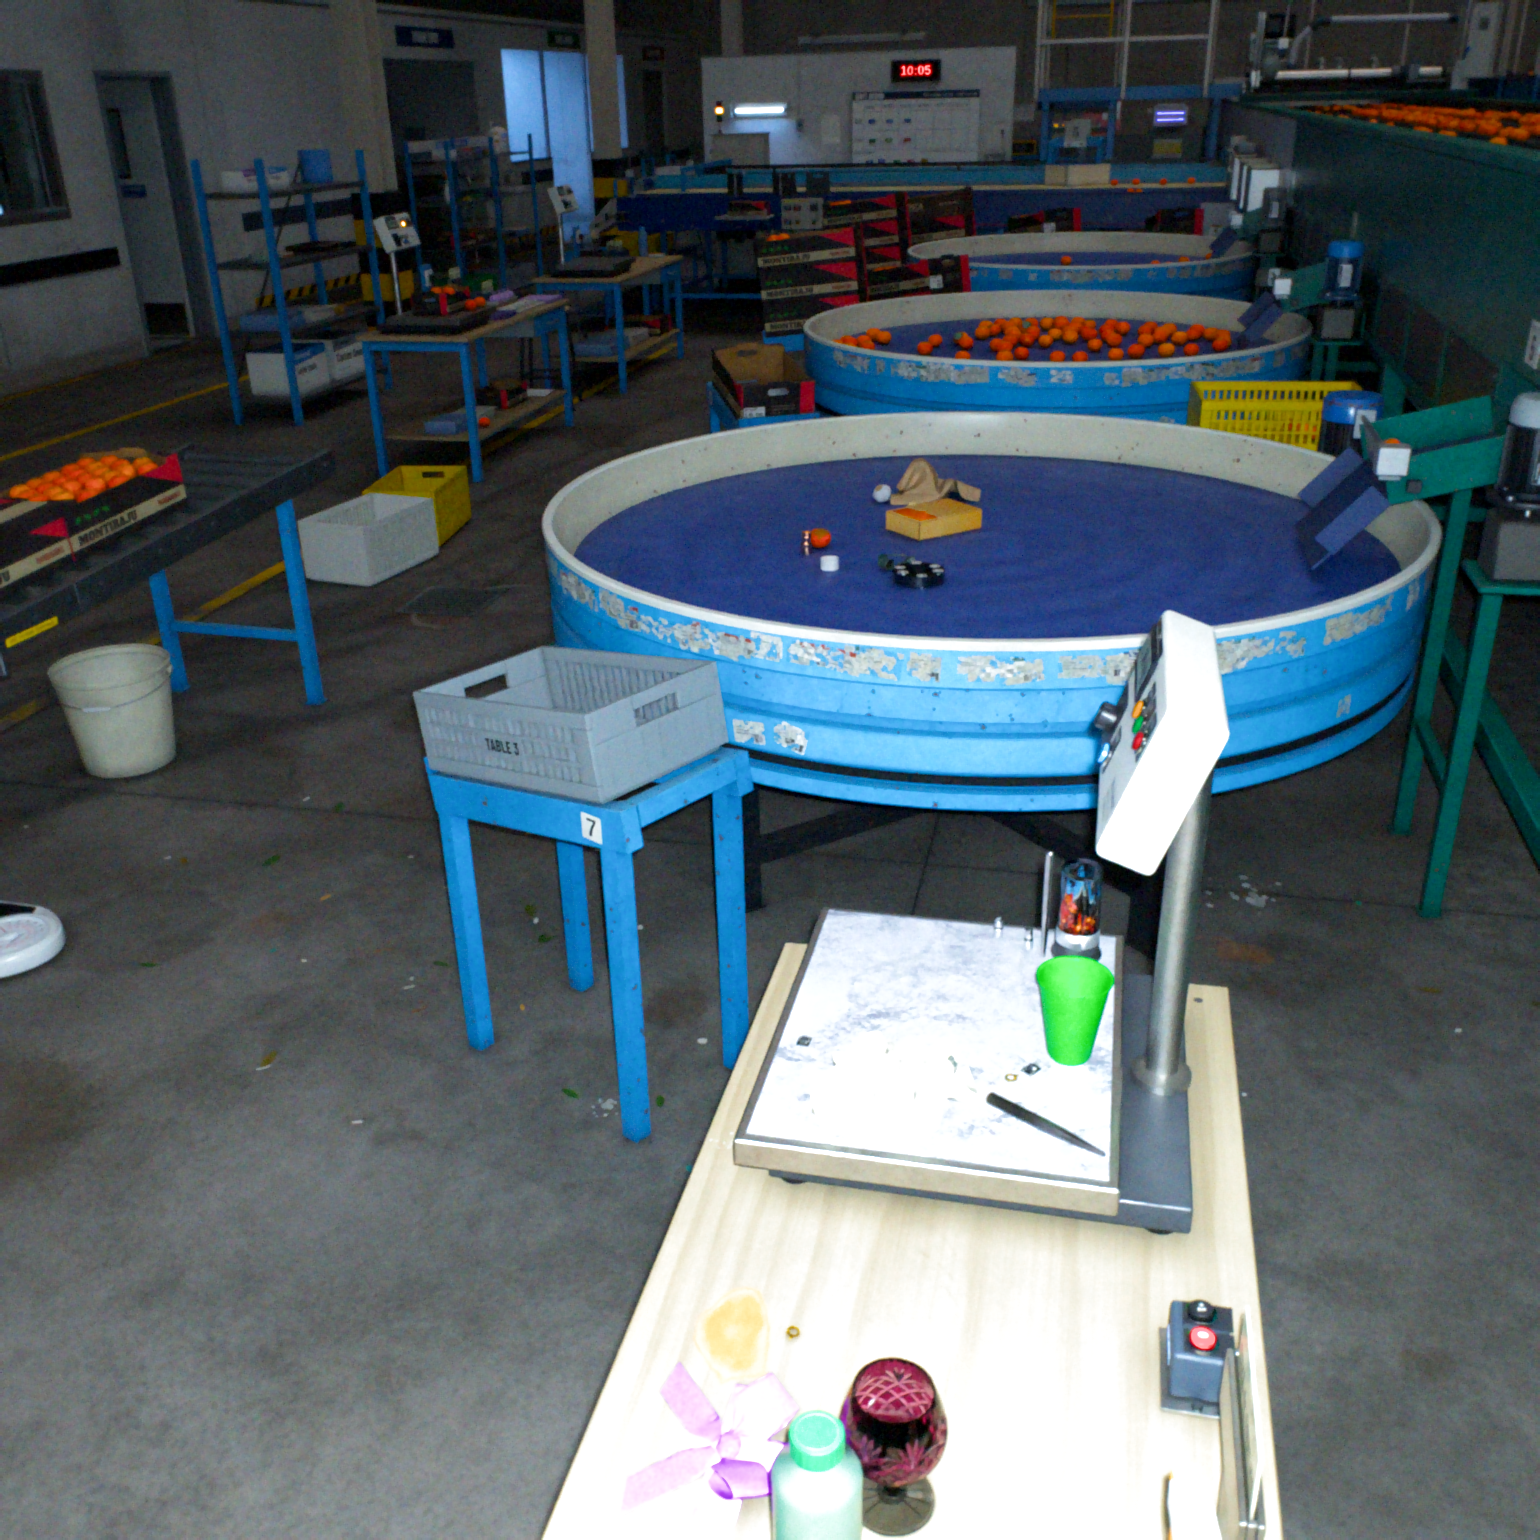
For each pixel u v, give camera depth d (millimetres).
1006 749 2725
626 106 22830
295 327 9207
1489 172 3682
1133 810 1395
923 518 3812
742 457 4362
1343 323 5402
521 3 25852
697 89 25782
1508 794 3100
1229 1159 1628
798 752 2839
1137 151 24609
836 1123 1544
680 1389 1356
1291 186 8162
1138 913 3377
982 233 13845
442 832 2906
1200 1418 1314
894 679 2701
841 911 1970
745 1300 1454
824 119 16886
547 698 3040
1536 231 3219
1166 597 3219
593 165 16382
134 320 11731
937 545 3628
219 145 12648
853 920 1948
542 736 2580
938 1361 1380
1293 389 4807
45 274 10684
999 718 2700
